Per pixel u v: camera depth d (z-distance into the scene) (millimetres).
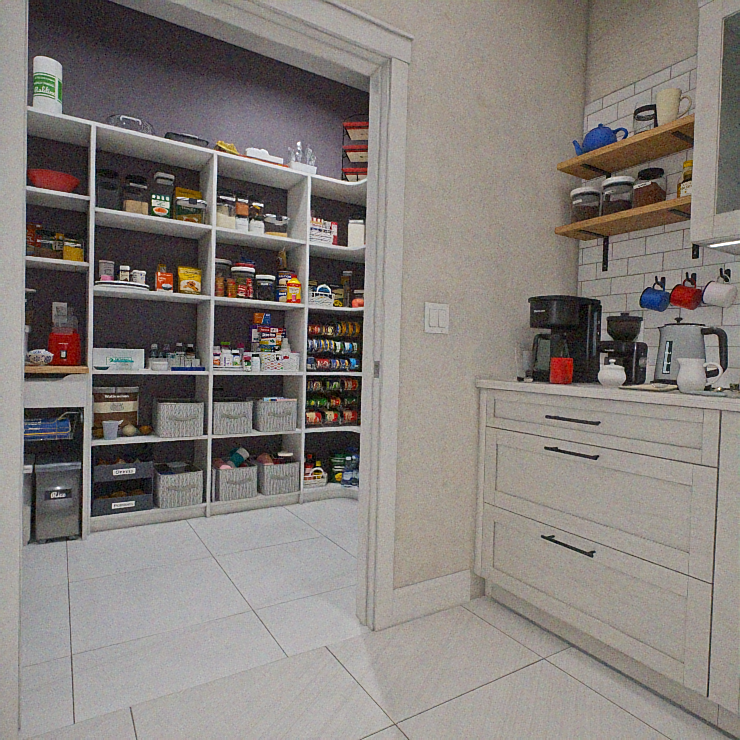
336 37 1679
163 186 3177
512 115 2127
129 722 1353
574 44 2322
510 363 2174
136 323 3124
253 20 1581
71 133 2766
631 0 2190
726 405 1288
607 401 1600
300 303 3360
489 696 1501
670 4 2049
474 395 2069
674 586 1421
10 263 1188
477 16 2004
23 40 1191
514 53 2120
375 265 1839
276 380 3624
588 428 1666
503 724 1386
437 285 1945
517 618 1960
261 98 3491
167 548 2558
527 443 1871
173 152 2992
